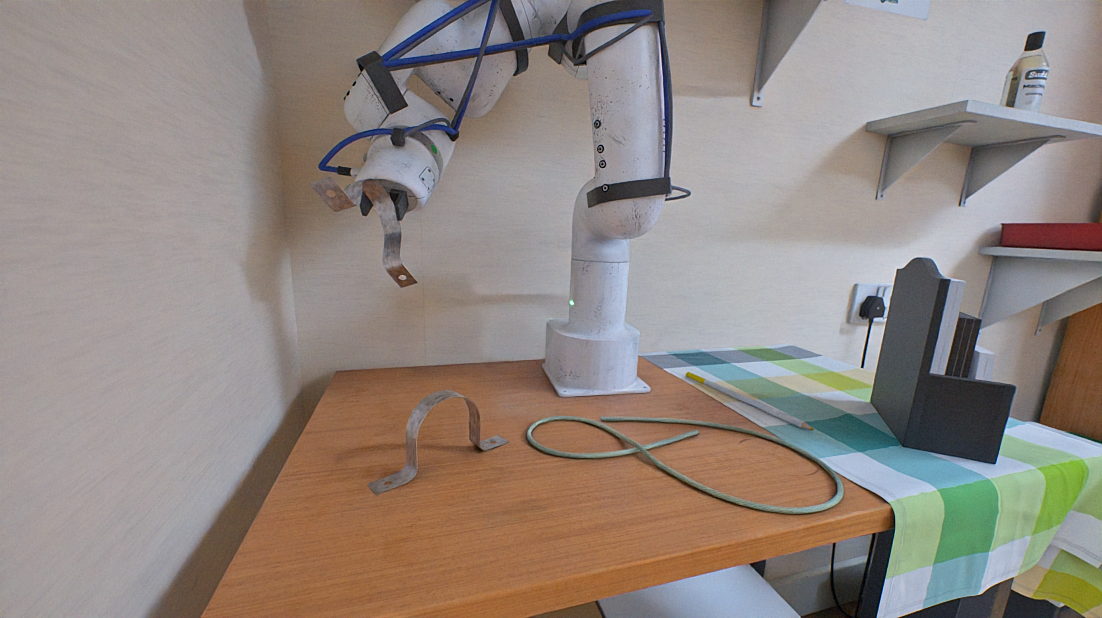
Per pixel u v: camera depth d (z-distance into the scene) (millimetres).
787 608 800
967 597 544
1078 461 442
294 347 608
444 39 459
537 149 669
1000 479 404
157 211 297
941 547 384
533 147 666
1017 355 1162
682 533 317
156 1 303
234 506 403
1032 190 1038
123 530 255
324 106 574
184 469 321
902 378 483
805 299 896
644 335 798
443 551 290
